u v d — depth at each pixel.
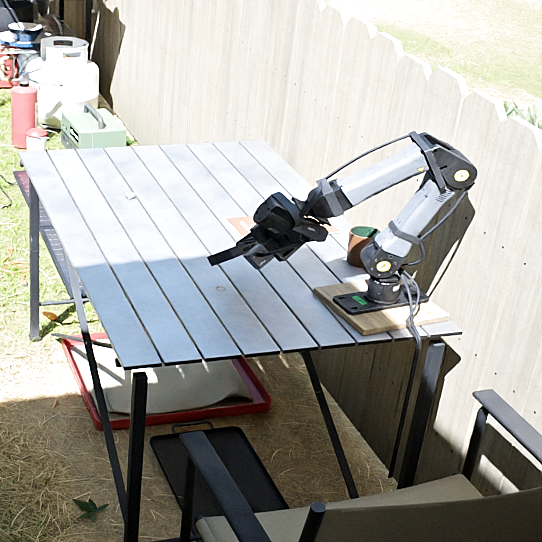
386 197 2.693
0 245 3.902
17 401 3.070
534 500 1.593
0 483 2.747
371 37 2.695
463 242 2.378
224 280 2.428
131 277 2.415
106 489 2.747
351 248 2.509
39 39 5.345
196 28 3.953
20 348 3.323
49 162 2.994
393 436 2.787
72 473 2.796
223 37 3.694
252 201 2.833
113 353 3.285
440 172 2.154
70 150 3.084
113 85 5.200
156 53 4.468
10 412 3.022
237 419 3.060
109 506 2.689
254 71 3.449
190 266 2.480
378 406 2.851
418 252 2.570
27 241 3.987
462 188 2.199
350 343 2.214
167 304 2.314
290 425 3.049
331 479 2.835
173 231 2.642
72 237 2.580
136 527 2.330
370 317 2.283
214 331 2.224
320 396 2.790
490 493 2.378
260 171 3.024
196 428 3.009
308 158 3.118
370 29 2.702
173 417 3.001
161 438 2.936
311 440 2.988
